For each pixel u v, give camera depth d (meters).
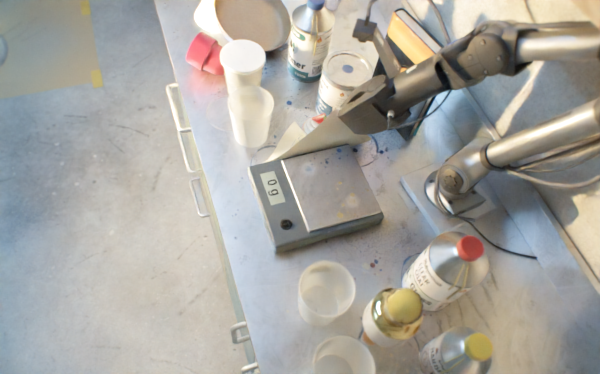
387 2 1.177
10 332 1.558
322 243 0.856
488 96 0.929
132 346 1.573
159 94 2.163
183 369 1.550
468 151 0.805
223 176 0.913
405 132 0.991
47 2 2.420
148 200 1.868
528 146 0.685
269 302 0.789
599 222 0.745
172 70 2.251
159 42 2.342
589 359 0.791
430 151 0.996
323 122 0.871
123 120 2.065
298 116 1.013
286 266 0.826
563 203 0.809
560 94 0.757
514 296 0.838
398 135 1.011
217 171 0.917
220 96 1.021
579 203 0.775
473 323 0.805
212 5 1.097
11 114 2.025
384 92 0.781
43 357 1.527
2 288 1.631
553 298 0.844
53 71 2.175
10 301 1.611
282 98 1.036
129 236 1.779
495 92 0.906
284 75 1.074
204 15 1.116
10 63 2.177
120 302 1.646
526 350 0.788
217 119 0.986
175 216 1.841
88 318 1.607
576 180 0.769
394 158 0.977
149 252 1.753
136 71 2.225
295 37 0.969
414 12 1.106
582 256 0.796
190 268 1.735
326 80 0.917
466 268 0.667
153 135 2.038
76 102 2.093
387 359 0.759
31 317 1.589
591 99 0.703
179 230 1.811
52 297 1.632
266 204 0.841
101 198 1.853
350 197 0.857
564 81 0.743
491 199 0.946
